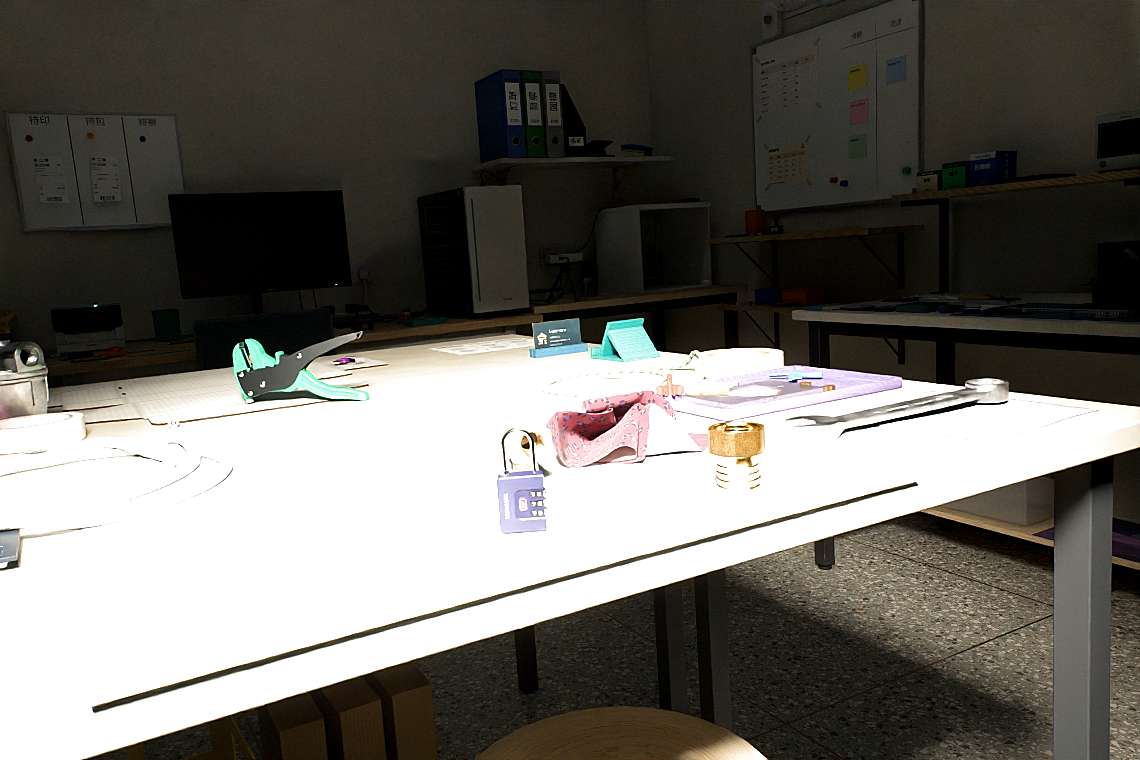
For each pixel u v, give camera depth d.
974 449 0.700
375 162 3.374
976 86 2.594
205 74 3.061
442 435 0.888
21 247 2.850
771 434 0.798
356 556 0.543
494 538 0.558
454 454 0.800
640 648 2.129
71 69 2.871
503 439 0.559
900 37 2.778
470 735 1.799
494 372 1.331
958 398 0.834
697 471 0.685
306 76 3.223
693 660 2.051
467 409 1.026
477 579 0.491
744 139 3.459
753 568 2.588
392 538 0.572
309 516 0.635
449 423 0.948
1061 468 0.712
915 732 1.709
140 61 2.962
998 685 1.861
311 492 0.702
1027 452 0.689
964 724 1.726
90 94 2.902
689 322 3.911
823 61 3.054
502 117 3.334
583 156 3.514
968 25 2.592
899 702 1.818
